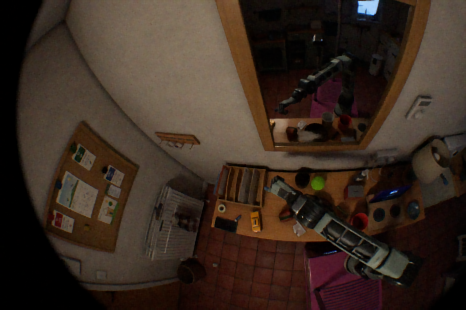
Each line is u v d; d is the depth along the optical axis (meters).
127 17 0.264
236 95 0.494
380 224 0.553
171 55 0.386
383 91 0.374
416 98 0.369
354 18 0.245
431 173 0.425
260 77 0.412
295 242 1.155
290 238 0.653
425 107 0.361
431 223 0.720
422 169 0.483
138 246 0.561
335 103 0.447
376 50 0.286
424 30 0.185
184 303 0.583
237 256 1.105
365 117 0.474
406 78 0.303
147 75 0.456
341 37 0.287
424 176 0.468
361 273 0.366
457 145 0.407
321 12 0.253
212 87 0.477
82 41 0.282
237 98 0.504
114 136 0.635
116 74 0.457
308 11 0.257
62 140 0.246
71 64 0.283
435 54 0.229
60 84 0.229
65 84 0.264
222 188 0.876
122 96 0.585
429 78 0.294
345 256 0.598
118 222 0.485
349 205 0.709
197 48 0.366
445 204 0.750
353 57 0.318
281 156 0.809
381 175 0.760
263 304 0.672
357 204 0.698
